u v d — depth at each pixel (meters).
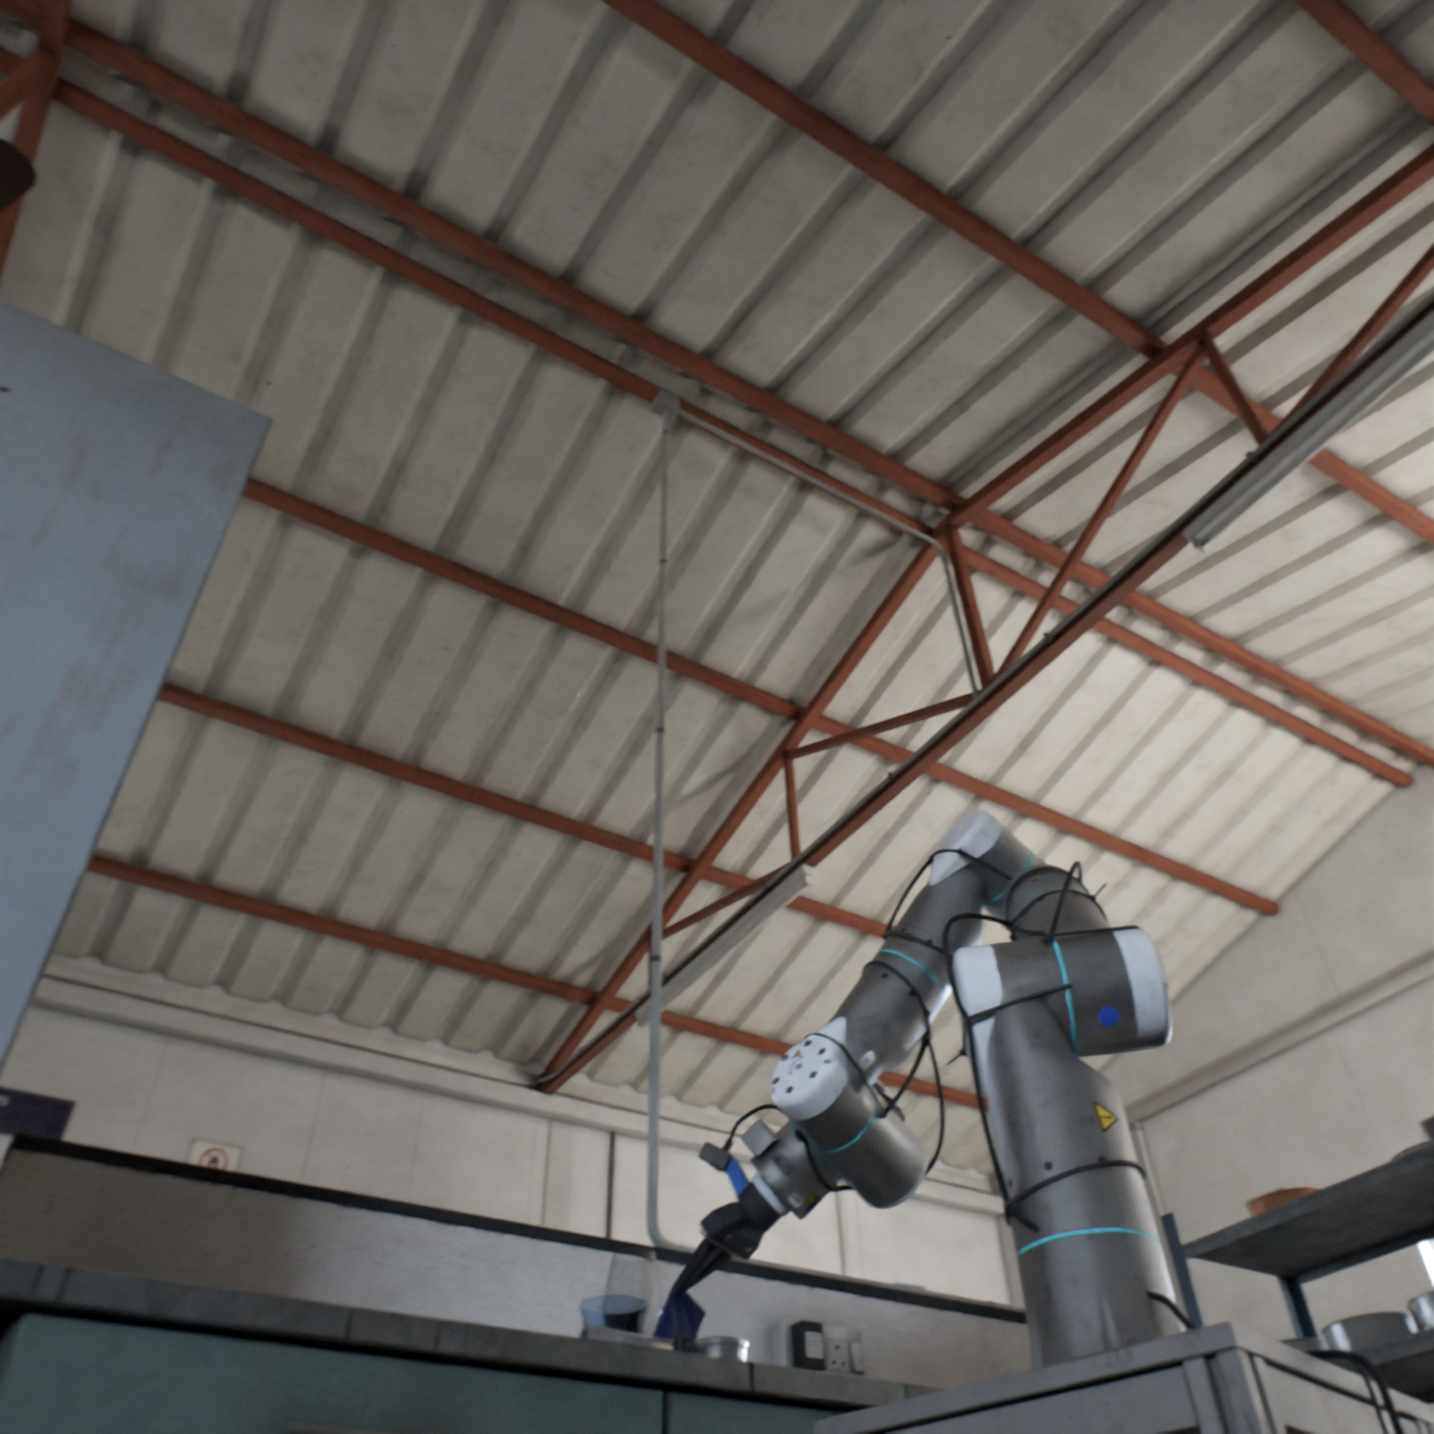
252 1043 4.912
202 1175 1.634
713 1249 1.471
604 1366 1.114
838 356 3.710
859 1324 2.051
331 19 2.945
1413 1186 2.696
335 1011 5.256
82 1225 1.523
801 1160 1.486
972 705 3.653
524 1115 5.464
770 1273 2.017
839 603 4.439
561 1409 1.083
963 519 4.166
